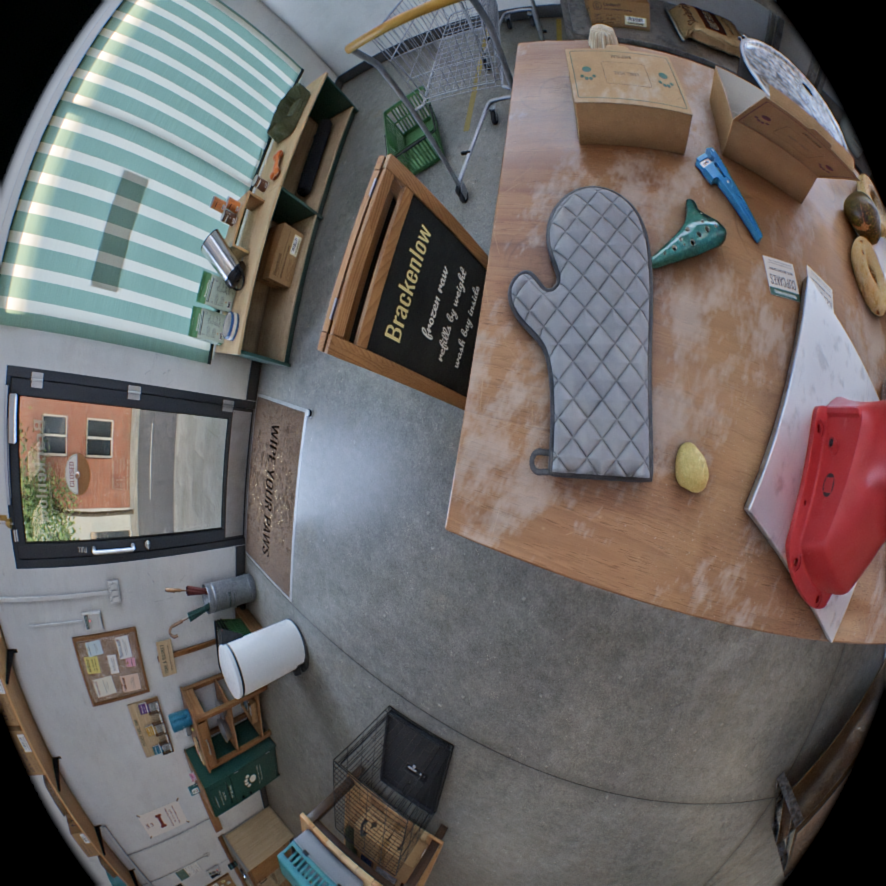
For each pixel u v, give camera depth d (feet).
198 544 6.005
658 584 0.896
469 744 4.206
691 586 0.828
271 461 6.668
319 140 5.876
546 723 3.664
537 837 3.456
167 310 4.410
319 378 5.927
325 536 5.729
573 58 0.811
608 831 2.873
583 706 3.437
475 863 3.934
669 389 0.903
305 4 3.596
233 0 2.405
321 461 5.816
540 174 1.131
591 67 0.777
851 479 0.271
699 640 2.723
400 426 4.959
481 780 4.058
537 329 1.078
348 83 6.476
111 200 2.416
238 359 6.463
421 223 2.550
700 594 0.805
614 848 2.730
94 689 2.626
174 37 1.786
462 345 3.433
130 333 3.703
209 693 6.152
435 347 3.135
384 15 4.307
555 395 1.049
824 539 0.376
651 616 3.117
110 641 3.389
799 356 0.548
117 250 2.938
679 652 2.855
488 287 1.246
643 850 2.428
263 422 6.903
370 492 5.211
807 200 0.401
